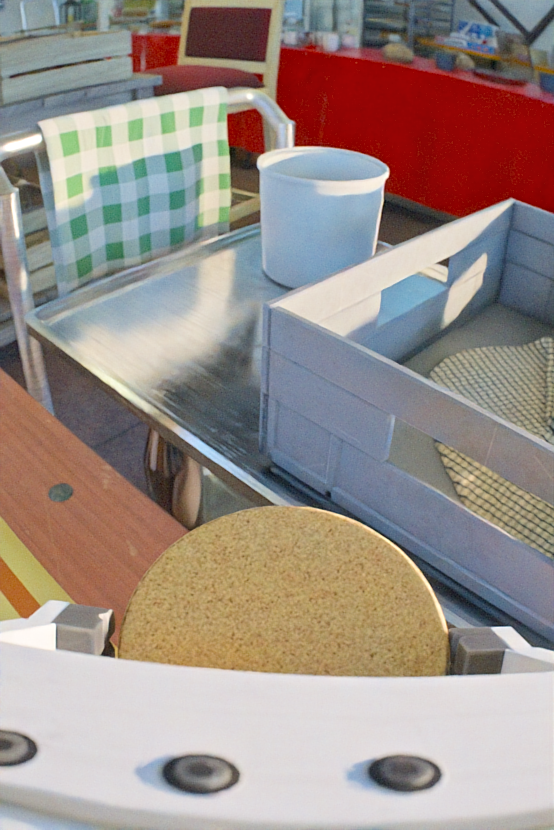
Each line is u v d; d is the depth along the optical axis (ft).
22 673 0.247
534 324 1.948
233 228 9.070
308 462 1.341
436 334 1.814
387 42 15.243
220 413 1.596
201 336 1.879
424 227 9.422
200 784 0.180
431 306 1.711
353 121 9.172
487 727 0.223
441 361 1.749
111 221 2.212
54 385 5.952
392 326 1.595
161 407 1.555
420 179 8.817
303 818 0.166
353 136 9.302
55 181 1.943
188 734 0.216
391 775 0.189
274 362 1.270
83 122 1.926
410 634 0.426
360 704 0.247
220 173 2.482
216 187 2.513
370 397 1.124
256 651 0.419
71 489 1.319
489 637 0.409
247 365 1.765
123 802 0.167
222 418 1.581
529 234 1.855
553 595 1.005
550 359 1.692
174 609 0.436
